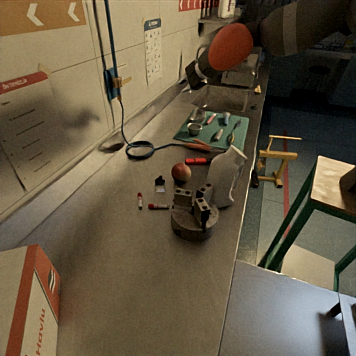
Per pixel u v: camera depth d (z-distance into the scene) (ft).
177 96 5.686
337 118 12.256
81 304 1.867
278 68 12.716
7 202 2.103
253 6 12.241
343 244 5.945
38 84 2.092
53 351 1.571
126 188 2.980
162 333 1.730
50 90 2.229
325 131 10.997
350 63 11.521
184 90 3.161
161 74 4.560
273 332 1.761
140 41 3.556
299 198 4.314
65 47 2.277
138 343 1.675
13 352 1.167
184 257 2.233
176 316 1.824
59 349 1.630
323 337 1.748
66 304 1.863
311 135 10.623
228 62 2.532
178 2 4.511
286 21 2.075
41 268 1.635
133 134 4.009
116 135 3.492
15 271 1.497
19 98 1.957
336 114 12.680
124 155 3.572
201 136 4.111
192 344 1.682
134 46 3.433
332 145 9.965
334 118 12.242
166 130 4.268
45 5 1.970
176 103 5.325
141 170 3.290
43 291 1.594
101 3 2.585
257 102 5.565
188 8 5.068
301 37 2.085
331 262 4.613
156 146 3.814
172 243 2.353
